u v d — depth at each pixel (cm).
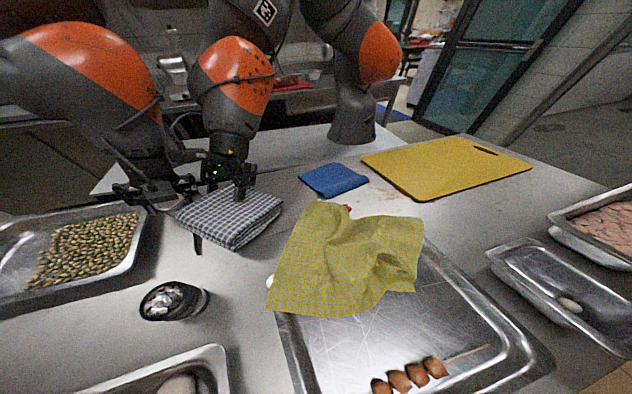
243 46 30.6
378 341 27.3
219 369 23.1
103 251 39.7
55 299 33.4
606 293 26.1
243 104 33.9
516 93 179.1
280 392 23.9
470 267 34.9
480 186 51.2
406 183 51.6
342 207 45.0
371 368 25.2
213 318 30.3
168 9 121.1
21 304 33.0
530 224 41.4
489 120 206.1
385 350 26.5
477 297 30.0
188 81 36.2
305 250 37.7
